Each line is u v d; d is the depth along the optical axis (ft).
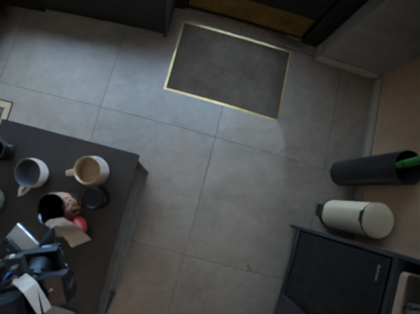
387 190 4.180
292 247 4.903
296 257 4.408
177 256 4.891
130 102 5.115
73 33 5.233
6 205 2.353
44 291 1.267
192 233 4.925
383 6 3.421
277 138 5.067
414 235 3.473
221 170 5.016
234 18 5.177
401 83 4.385
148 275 4.862
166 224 4.937
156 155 5.036
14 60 5.188
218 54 5.184
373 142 4.793
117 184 2.371
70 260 2.317
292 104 5.122
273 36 5.223
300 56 5.205
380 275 2.625
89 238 2.246
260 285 4.847
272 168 5.021
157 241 4.912
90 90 5.134
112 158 2.388
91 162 2.362
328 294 3.340
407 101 4.169
